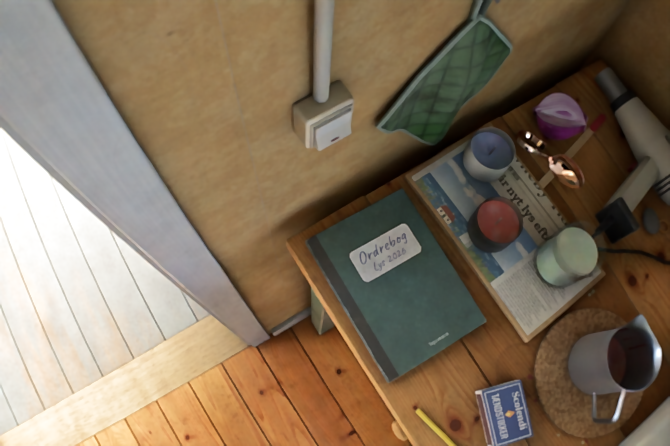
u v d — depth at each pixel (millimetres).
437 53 520
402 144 726
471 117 800
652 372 569
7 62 227
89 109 296
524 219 722
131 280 1593
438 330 670
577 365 634
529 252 707
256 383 1515
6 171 1690
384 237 705
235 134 449
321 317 1221
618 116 758
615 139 783
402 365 655
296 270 1027
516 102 872
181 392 1497
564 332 677
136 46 291
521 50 660
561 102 736
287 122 484
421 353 660
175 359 1525
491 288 691
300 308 1460
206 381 1510
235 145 466
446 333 669
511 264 701
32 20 216
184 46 316
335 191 740
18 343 1514
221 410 1486
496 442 615
